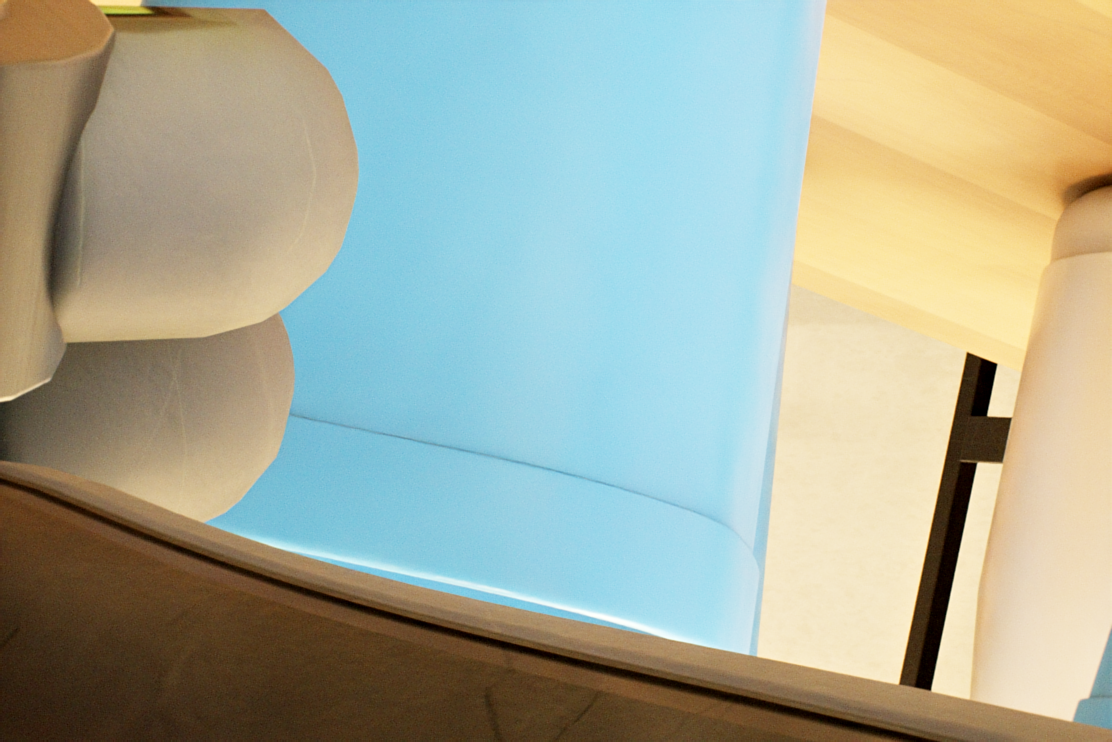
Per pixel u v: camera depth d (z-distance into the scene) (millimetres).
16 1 121
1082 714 331
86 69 118
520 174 249
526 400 245
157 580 73
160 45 122
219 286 124
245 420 143
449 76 251
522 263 247
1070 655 467
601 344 247
